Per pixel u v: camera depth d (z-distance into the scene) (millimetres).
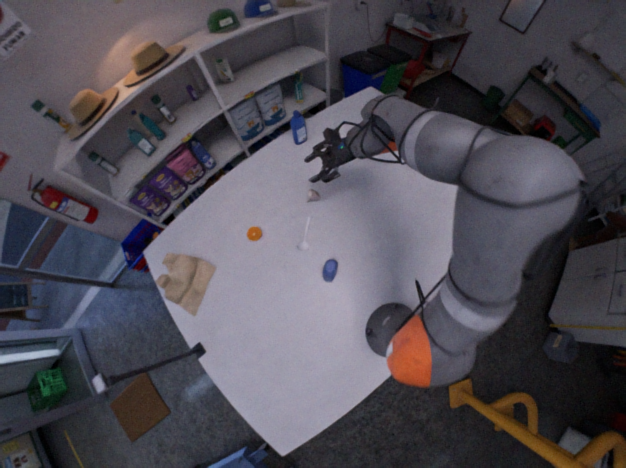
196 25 687
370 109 412
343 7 1111
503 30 1323
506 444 988
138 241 1375
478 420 1116
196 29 706
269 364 723
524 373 1199
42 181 520
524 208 132
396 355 376
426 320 338
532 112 1785
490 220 161
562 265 1484
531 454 895
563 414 975
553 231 145
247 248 867
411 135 316
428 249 850
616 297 688
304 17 1042
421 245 856
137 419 1112
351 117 1093
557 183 115
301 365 722
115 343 1343
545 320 1329
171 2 502
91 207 881
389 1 1236
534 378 1167
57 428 899
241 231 891
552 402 1048
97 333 1359
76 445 878
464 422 1126
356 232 879
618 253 817
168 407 1193
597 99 897
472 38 1700
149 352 1342
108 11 346
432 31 1374
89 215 864
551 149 119
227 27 640
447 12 1630
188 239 886
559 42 938
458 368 324
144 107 845
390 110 362
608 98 845
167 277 799
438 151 277
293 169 982
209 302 798
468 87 2336
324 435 1168
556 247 161
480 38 1620
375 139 467
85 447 896
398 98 369
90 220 883
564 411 984
